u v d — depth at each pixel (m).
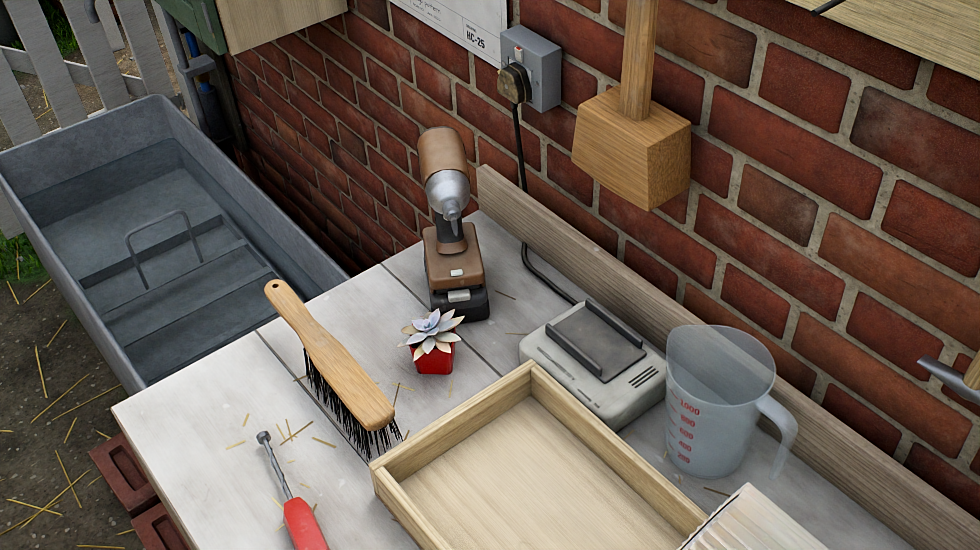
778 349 1.123
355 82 1.768
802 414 1.021
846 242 0.954
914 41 0.759
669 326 1.149
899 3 0.754
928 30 0.745
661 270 1.238
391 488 0.989
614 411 1.065
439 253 1.222
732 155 1.033
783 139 0.955
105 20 3.474
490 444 1.088
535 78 1.194
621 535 0.994
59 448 2.190
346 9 1.611
